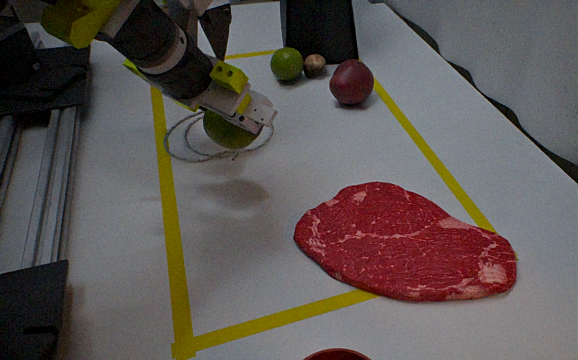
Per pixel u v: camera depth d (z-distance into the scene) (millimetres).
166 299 526
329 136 771
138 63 452
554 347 499
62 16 380
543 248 604
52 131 700
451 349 492
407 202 633
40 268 505
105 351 477
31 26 1036
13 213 615
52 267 507
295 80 905
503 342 501
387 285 531
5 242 579
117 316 508
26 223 603
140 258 568
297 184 679
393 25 1120
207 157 707
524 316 526
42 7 2975
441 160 734
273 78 908
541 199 674
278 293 537
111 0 394
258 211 635
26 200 634
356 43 940
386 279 537
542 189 691
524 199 673
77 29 381
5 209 620
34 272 501
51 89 758
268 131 775
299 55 868
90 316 507
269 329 502
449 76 941
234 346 486
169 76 471
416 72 948
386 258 558
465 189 685
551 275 571
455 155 745
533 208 659
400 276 540
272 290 540
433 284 534
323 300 532
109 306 517
